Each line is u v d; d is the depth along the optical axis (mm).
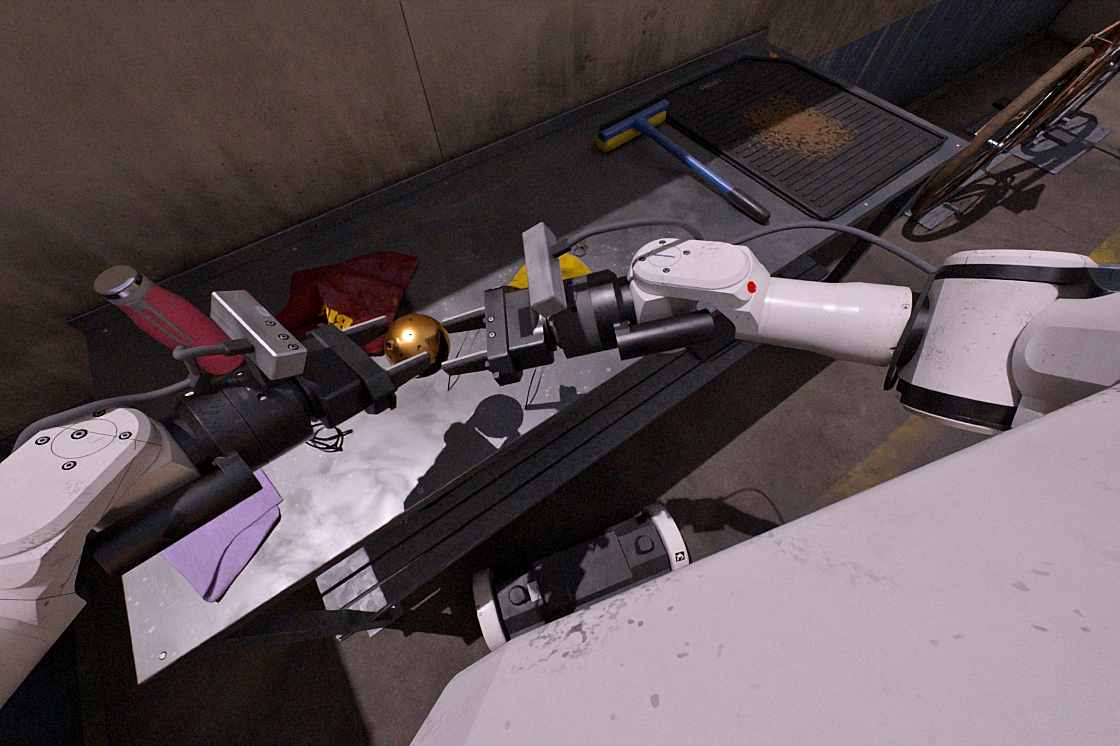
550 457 1185
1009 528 61
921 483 77
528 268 380
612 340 436
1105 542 54
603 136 986
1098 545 54
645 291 415
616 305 417
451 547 1073
